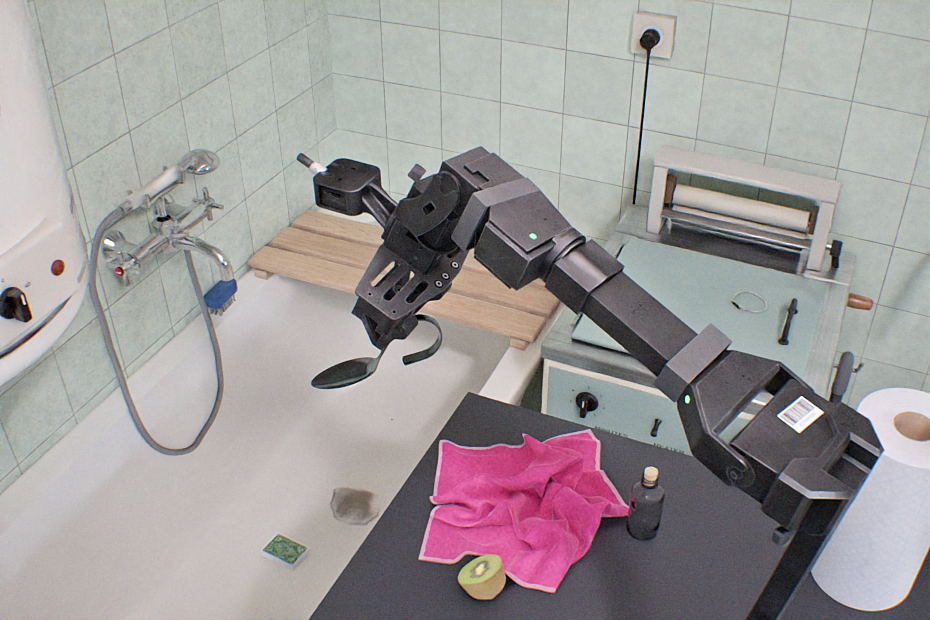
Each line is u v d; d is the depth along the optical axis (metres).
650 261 1.867
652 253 1.891
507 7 2.036
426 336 2.497
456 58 2.156
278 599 1.966
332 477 2.253
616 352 1.659
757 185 1.819
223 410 2.093
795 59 1.840
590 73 2.042
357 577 1.089
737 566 1.100
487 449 1.259
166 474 1.946
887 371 2.129
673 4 1.883
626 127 2.076
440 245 0.794
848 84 1.822
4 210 0.917
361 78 2.291
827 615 1.040
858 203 1.946
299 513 2.160
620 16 1.943
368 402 2.463
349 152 2.430
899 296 2.018
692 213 1.937
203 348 1.987
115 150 1.694
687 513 1.169
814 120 1.891
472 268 2.131
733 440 0.630
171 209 1.836
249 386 2.169
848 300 1.896
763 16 1.821
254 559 2.049
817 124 1.893
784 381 0.691
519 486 1.171
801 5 1.778
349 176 0.809
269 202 2.206
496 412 1.320
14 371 0.984
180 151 1.865
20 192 0.936
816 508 0.628
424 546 1.126
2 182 0.907
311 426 2.383
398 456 2.310
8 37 0.886
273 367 2.243
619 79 2.021
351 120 2.372
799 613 1.043
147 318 1.896
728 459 0.627
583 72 2.047
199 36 1.827
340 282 2.078
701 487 1.204
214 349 2.006
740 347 1.648
